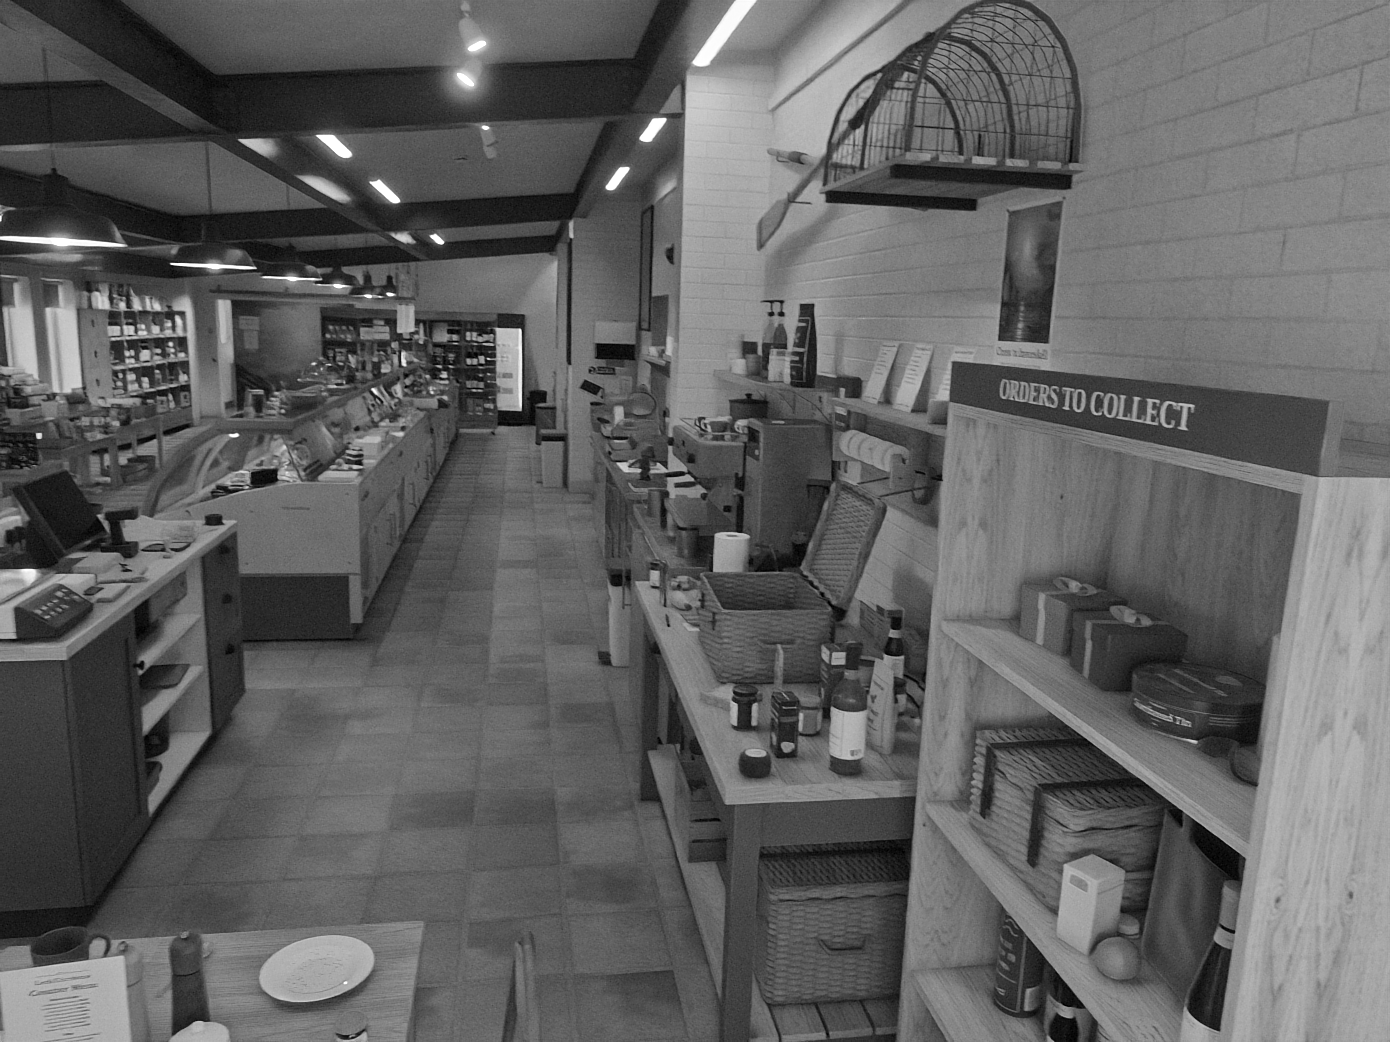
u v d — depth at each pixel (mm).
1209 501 1835
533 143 7257
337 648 5703
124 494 10008
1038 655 1894
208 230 5832
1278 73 1696
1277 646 1431
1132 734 1534
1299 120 1650
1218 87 1841
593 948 3073
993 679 2157
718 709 2663
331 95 4841
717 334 5255
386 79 4866
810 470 4024
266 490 5606
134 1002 1514
